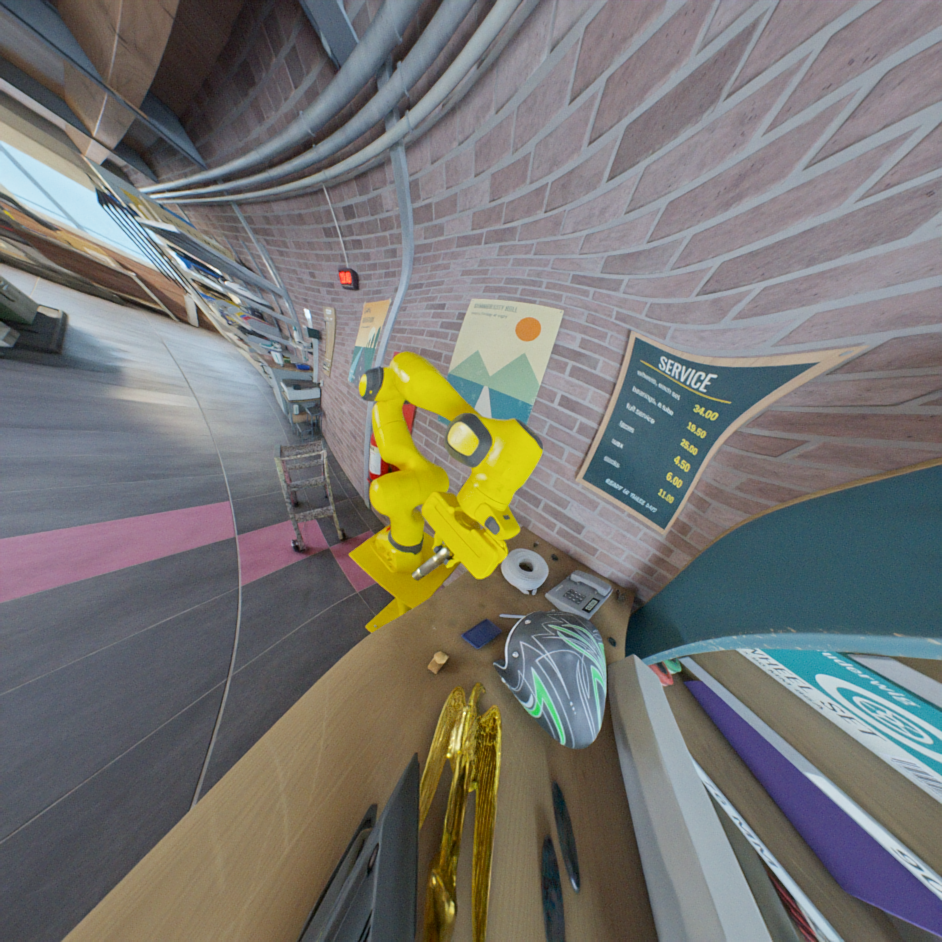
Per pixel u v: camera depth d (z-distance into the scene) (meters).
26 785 0.768
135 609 1.001
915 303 0.419
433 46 0.755
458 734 0.332
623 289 0.584
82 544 1.189
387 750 0.327
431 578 0.770
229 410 2.597
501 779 0.338
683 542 0.665
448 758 0.322
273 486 1.682
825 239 0.436
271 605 1.015
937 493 0.409
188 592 1.040
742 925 0.300
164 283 6.148
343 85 1.017
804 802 0.586
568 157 0.607
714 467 0.560
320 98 1.124
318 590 1.124
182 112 2.391
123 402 2.244
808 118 0.444
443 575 0.800
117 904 0.283
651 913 0.340
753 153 0.463
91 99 2.973
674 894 0.322
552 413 0.899
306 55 1.180
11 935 0.671
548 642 0.359
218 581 1.075
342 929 0.136
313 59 1.159
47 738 0.811
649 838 0.347
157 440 1.870
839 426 0.456
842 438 0.459
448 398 0.554
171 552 1.169
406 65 0.819
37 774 0.777
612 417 0.753
